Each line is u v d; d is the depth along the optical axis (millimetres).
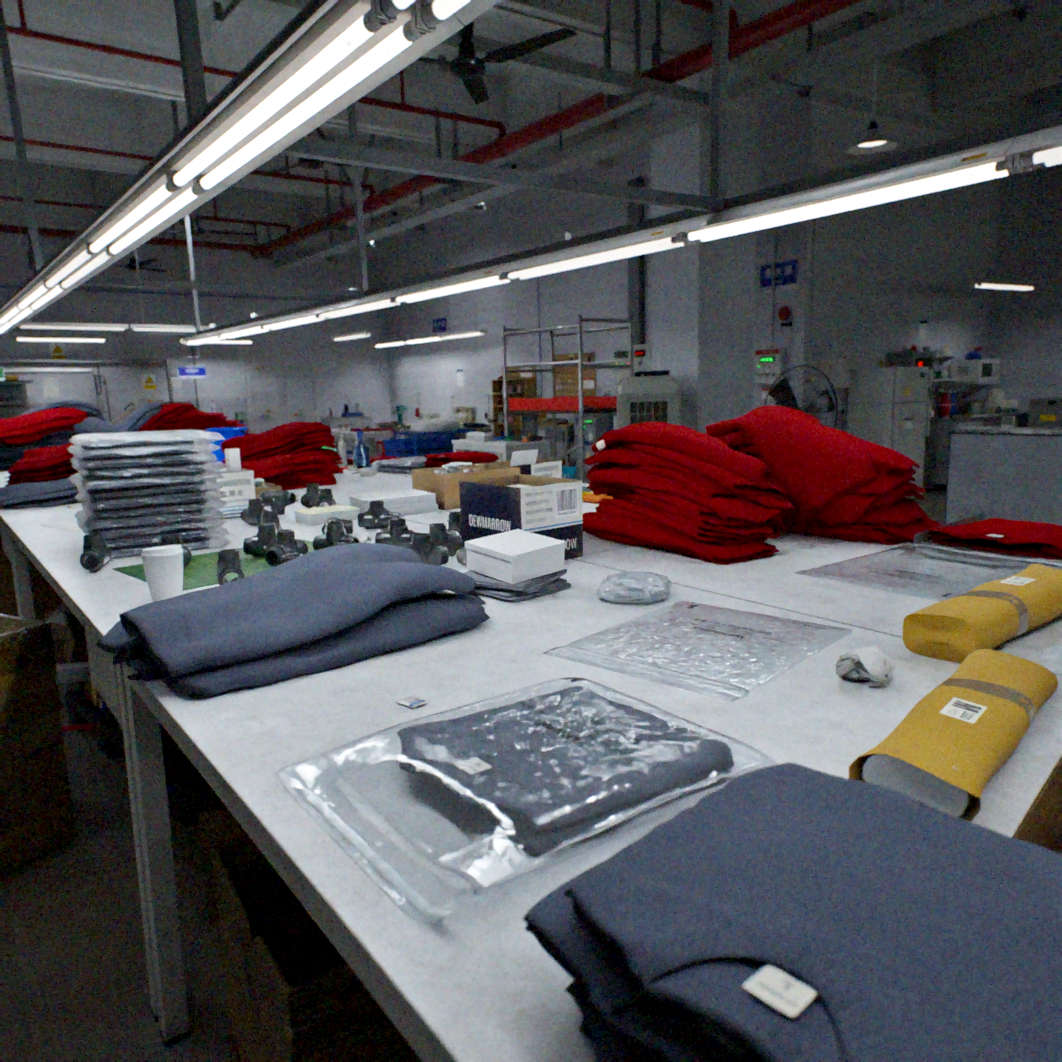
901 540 2504
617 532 2607
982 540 2440
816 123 8596
